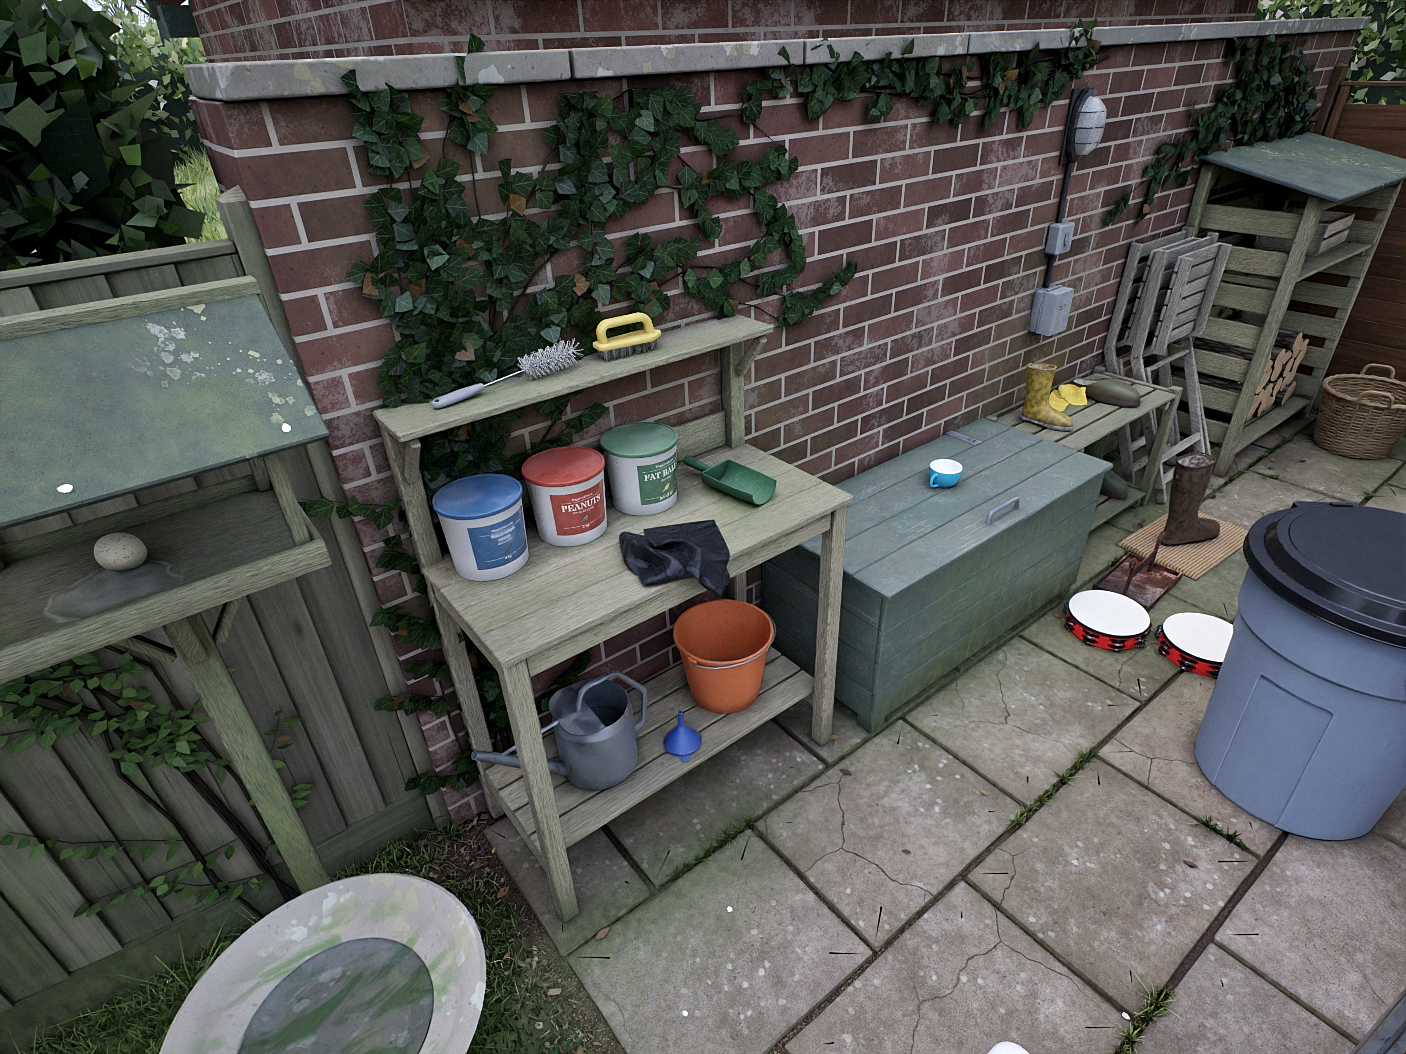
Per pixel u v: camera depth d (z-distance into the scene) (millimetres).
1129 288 3156
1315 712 1807
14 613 1000
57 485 836
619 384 1852
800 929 1824
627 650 2243
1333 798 1885
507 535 1582
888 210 2179
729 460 1938
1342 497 3379
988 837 2016
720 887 1922
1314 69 3508
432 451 1601
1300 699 1821
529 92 1459
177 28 3174
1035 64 2316
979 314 2657
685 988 1720
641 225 1717
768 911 1864
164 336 958
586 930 1841
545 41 1779
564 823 1864
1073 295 2995
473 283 1503
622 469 1755
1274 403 3948
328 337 1414
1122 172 2857
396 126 1346
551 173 1546
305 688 1712
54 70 1309
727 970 1750
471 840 2064
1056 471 2549
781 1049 1623
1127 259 3119
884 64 1924
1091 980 1705
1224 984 1685
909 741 2301
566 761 1912
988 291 2635
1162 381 3571
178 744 1553
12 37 1244
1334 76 3639
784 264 2021
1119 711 2370
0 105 1239
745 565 1749
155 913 1702
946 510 2365
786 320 2073
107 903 1602
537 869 1982
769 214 1898
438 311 1487
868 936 1805
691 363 1962
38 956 1580
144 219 1391
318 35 2052
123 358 928
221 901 1805
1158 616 2744
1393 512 1918
